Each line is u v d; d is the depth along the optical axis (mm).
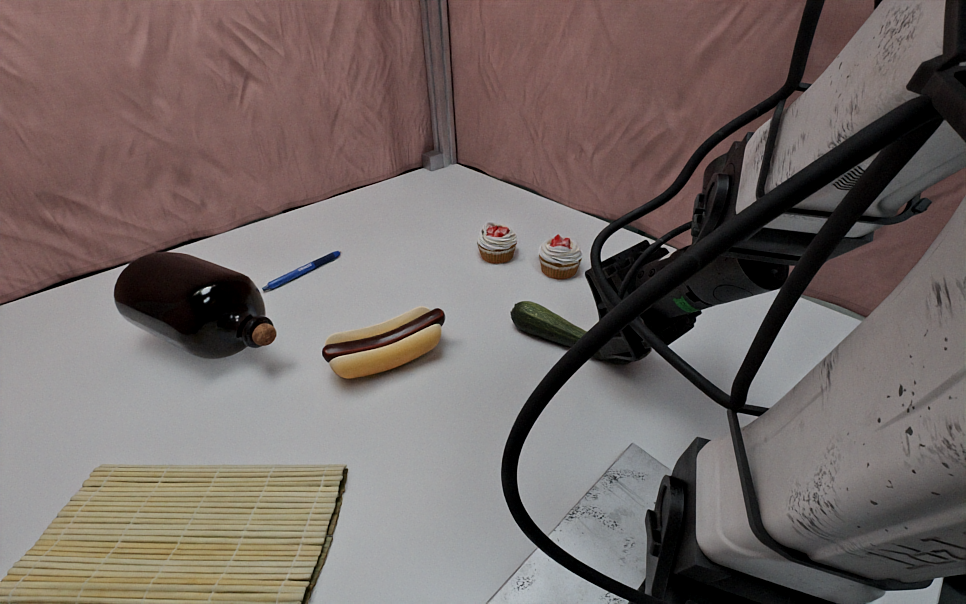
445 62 892
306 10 721
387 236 753
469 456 401
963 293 85
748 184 221
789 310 137
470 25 829
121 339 552
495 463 395
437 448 409
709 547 183
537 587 303
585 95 695
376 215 822
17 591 311
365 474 390
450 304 590
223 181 752
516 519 162
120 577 320
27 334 566
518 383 472
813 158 171
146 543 341
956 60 75
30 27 530
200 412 453
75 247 658
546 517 354
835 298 560
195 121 685
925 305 96
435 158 990
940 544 105
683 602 229
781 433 153
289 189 841
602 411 438
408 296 608
